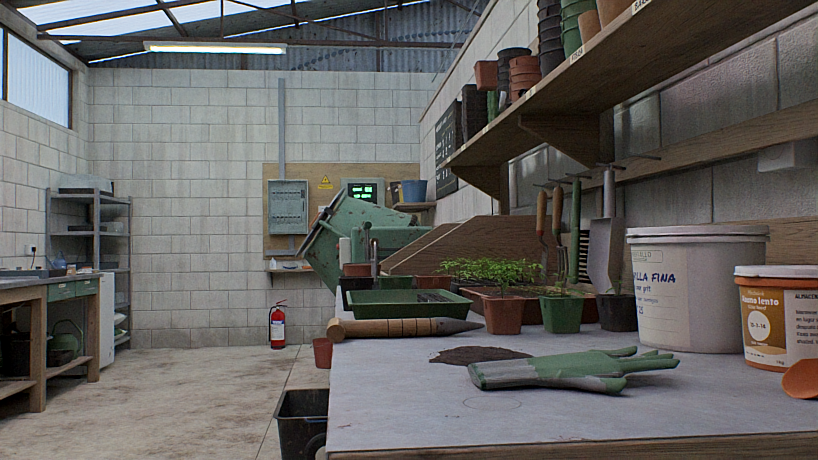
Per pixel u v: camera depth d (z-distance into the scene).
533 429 0.545
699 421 0.563
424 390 0.698
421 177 5.781
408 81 7.062
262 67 7.021
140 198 6.744
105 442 3.422
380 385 0.726
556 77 1.282
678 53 1.129
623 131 1.673
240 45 5.716
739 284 0.834
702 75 1.309
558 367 0.706
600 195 1.647
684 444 0.519
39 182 5.604
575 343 1.020
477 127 2.306
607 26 1.033
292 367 5.533
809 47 1.011
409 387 0.714
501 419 0.577
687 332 0.922
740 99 1.186
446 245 2.023
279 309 6.605
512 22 2.733
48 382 5.009
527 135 1.948
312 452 2.837
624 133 1.667
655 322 0.959
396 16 7.188
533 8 2.433
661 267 0.944
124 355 6.259
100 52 6.679
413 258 2.011
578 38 1.338
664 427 0.546
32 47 5.652
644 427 0.547
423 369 0.818
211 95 6.848
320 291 6.888
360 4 6.917
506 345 1.008
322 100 6.961
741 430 0.535
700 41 1.064
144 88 6.782
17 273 4.054
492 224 2.040
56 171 5.944
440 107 4.666
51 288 4.202
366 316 1.181
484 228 2.037
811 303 0.750
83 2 5.497
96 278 4.981
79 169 6.469
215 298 6.779
